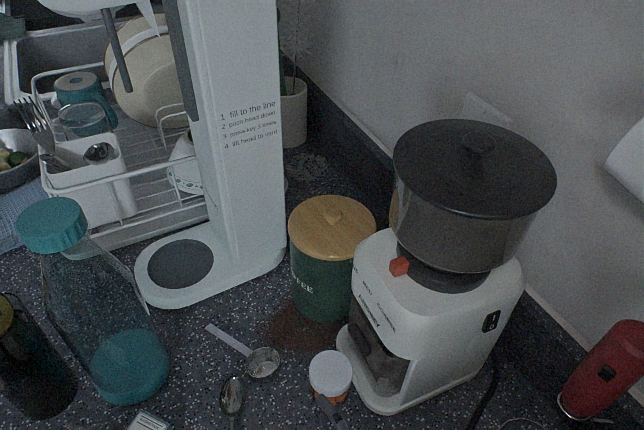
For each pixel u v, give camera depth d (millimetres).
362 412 528
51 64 1319
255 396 539
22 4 1400
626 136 272
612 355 339
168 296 612
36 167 823
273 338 595
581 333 487
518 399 542
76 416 519
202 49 428
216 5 409
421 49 580
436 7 533
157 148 845
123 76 449
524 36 438
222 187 546
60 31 1281
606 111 388
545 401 539
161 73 752
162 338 592
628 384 347
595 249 439
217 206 593
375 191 767
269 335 598
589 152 413
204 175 599
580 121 412
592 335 474
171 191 793
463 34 508
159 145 891
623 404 442
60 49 1307
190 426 513
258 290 650
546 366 521
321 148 901
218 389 545
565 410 409
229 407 526
